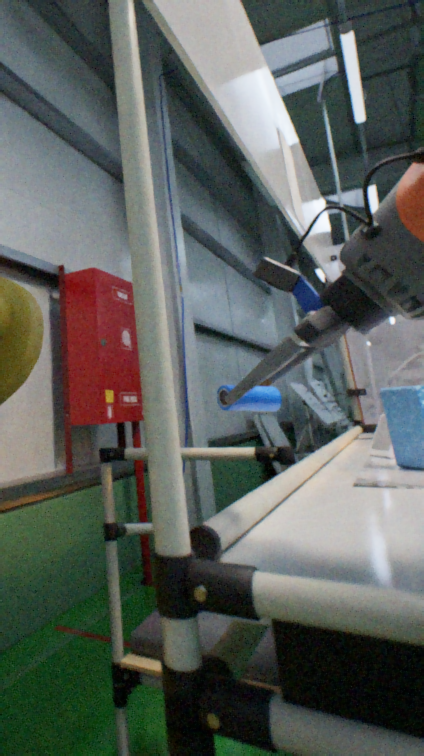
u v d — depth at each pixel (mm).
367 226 429
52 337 3306
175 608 354
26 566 2505
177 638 351
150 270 432
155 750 1568
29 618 2450
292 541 475
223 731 321
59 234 3649
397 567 389
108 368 2973
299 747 298
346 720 295
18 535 2502
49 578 2632
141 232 443
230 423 6185
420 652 283
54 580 2662
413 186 412
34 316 671
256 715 313
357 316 440
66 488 3103
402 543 451
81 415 2902
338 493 706
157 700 1836
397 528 503
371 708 290
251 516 517
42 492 2902
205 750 330
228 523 463
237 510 502
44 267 3118
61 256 3610
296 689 312
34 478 2721
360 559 412
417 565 391
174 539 369
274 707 314
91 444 3442
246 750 1547
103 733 1664
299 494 713
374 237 426
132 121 477
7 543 2427
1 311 629
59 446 3129
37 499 2853
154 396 401
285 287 485
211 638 1093
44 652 2250
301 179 1699
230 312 6917
